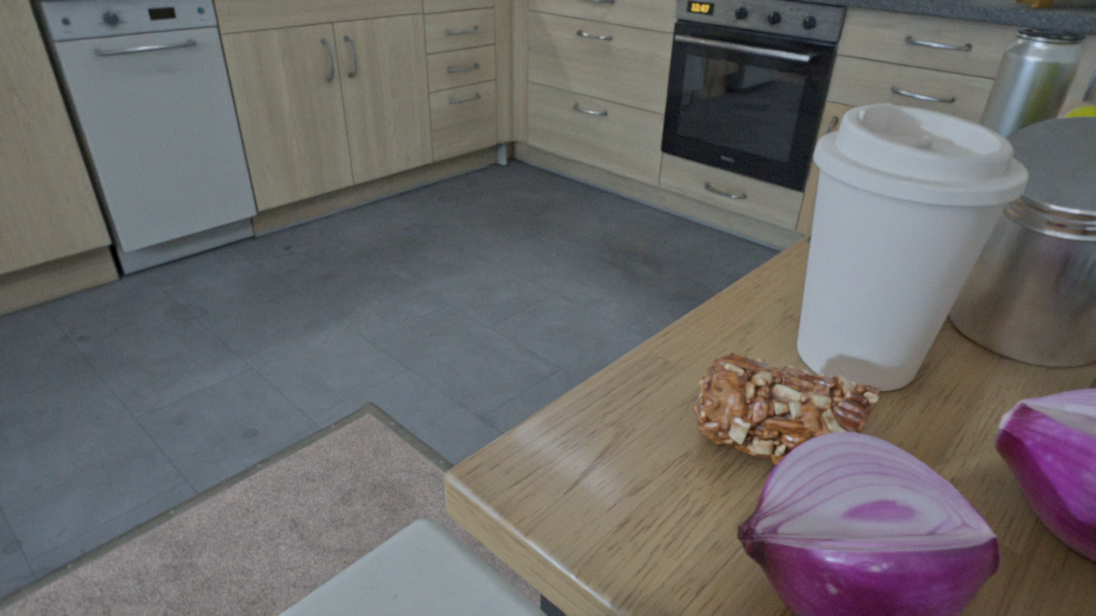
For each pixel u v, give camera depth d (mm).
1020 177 302
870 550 204
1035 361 387
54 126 1932
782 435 296
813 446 244
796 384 299
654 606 250
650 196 2922
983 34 1858
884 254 317
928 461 319
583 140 2979
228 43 2187
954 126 340
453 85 2906
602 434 329
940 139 346
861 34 2066
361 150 2694
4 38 1782
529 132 3189
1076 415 279
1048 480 259
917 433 336
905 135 353
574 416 340
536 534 277
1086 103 935
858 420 282
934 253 310
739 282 466
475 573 172
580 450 320
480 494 295
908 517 232
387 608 162
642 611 248
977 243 314
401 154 2842
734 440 310
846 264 333
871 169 306
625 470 309
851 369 358
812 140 2265
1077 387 372
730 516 287
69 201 2027
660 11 2498
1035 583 263
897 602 200
